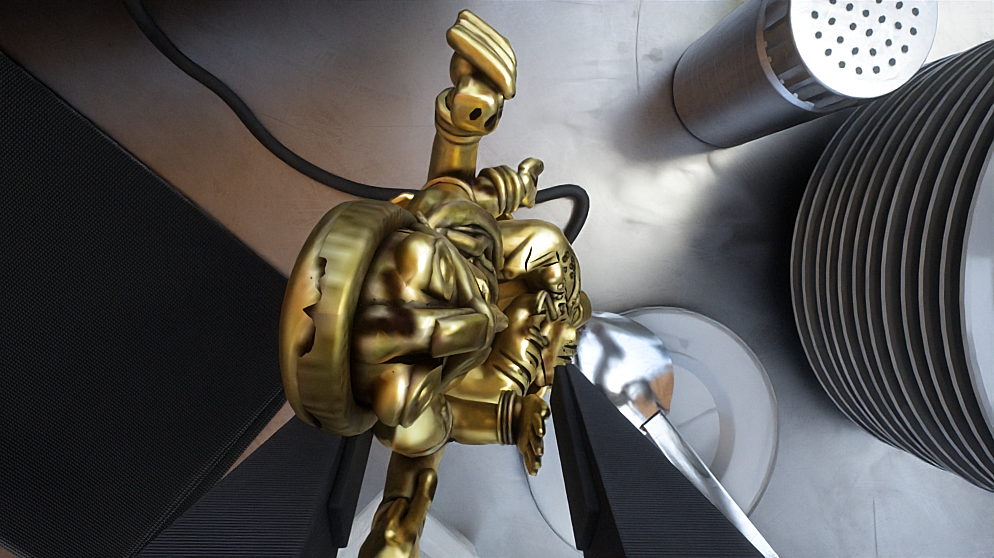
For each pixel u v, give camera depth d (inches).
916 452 10.88
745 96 9.27
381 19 10.54
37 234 9.75
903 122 9.55
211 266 10.21
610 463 2.85
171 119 10.14
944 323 7.99
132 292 10.05
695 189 11.74
